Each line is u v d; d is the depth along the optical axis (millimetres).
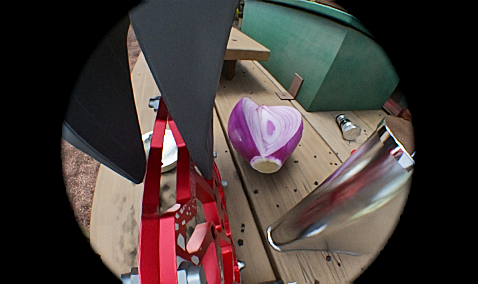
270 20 299
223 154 168
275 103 256
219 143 177
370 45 179
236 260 93
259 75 325
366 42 174
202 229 53
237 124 125
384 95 285
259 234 121
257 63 375
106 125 57
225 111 220
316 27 200
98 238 95
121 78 67
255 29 364
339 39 172
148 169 51
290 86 276
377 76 234
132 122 72
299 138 130
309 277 102
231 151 181
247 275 99
